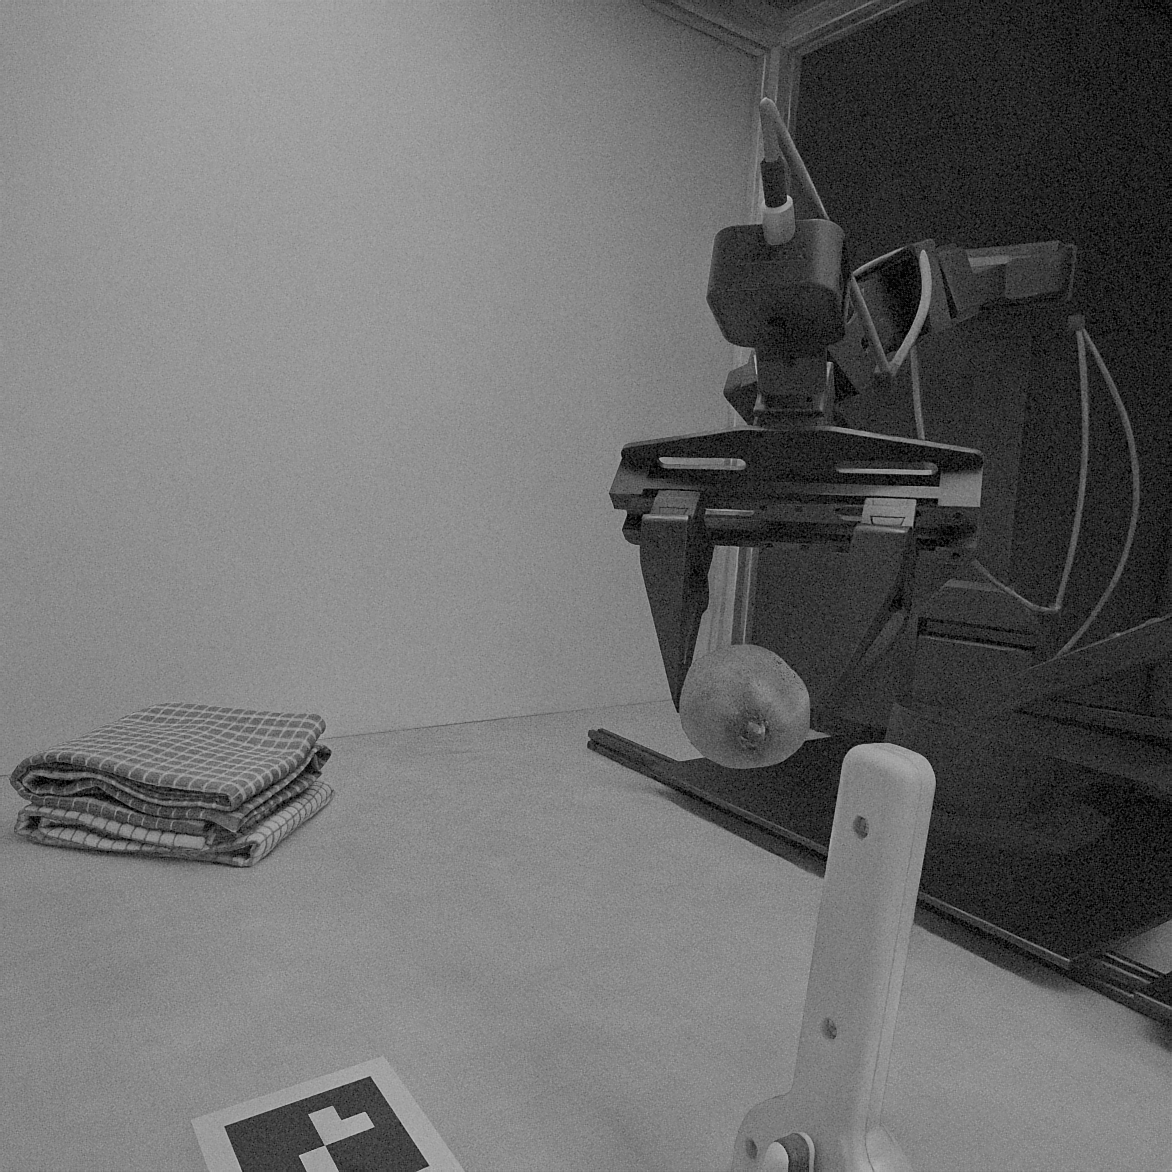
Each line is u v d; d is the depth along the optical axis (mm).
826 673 328
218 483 841
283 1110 395
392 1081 418
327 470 897
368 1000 480
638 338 1095
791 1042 467
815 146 1961
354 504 918
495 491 1009
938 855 659
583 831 730
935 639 770
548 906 598
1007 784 714
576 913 591
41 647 776
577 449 1064
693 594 387
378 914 573
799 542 389
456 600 998
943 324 458
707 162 1121
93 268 763
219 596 854
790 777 818
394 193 901
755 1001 503
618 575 1123
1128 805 803
